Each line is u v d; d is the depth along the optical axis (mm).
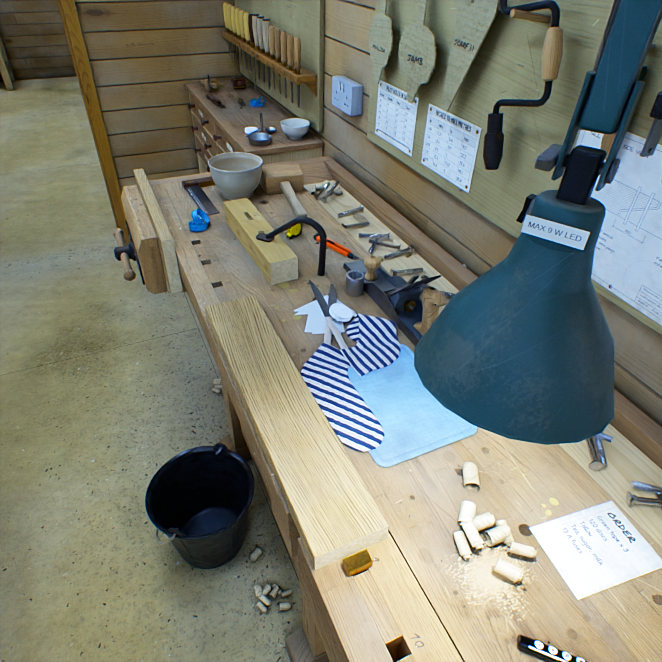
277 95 2241
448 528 733
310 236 1404
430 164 1326
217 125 2202
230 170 1619
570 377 339
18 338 2392
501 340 347
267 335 1011
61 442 1926
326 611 650
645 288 857
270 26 1944
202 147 2628
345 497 730
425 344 409
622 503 815
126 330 2457
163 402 2097
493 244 1210
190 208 1523
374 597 655
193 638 1412
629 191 841
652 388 914
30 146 4371
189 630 1428
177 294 2702
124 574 1545
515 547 684
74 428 1980
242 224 1321
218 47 2575
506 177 1090
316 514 708
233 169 1621
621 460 881
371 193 1637
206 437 1961
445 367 375
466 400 361
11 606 1466
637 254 855
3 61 5557
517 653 608
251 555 1578
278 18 2021
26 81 6064
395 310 1091
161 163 2788
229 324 1035
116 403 2087
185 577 1542
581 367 340
